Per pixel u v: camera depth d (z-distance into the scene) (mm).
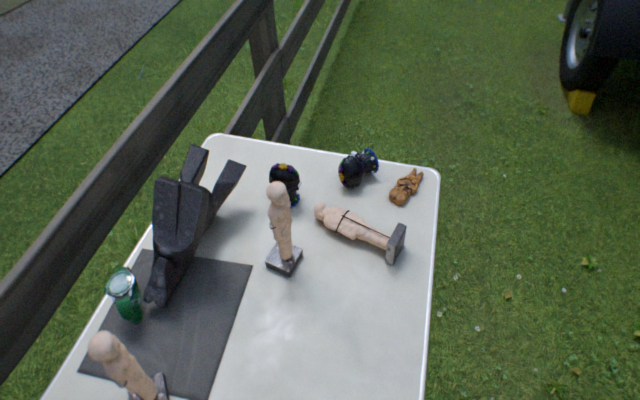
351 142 2036
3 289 600
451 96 2256
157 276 623
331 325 642
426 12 2914
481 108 2177
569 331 1352
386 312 653
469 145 1991
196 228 634
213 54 1100
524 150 1956
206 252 740
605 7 1740
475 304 1449
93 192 749
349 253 728
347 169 796
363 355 610
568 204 1731
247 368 603
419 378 587
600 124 2067
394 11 2938
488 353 1335
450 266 1552
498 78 2354
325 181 847
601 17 1756
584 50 2134
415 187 810
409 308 657
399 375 590
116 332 644
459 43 2621
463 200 1764
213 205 723
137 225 1608
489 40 2636
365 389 579
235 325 648
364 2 3047
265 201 816
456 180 1843
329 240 748
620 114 2116
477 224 1671
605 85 2289
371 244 740
